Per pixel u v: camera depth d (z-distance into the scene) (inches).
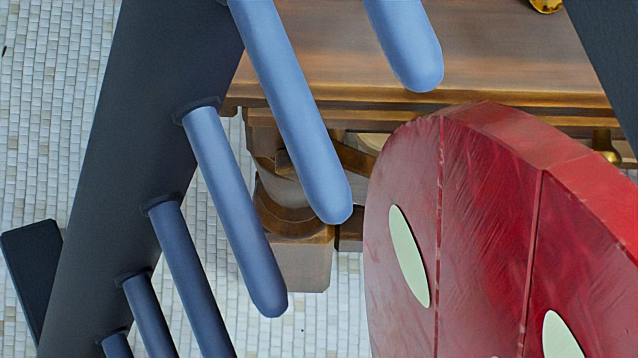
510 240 23.84
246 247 26.12
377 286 34.46
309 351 45.00
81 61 47.31
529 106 29.85
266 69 22.64
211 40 24.68
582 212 20.40
